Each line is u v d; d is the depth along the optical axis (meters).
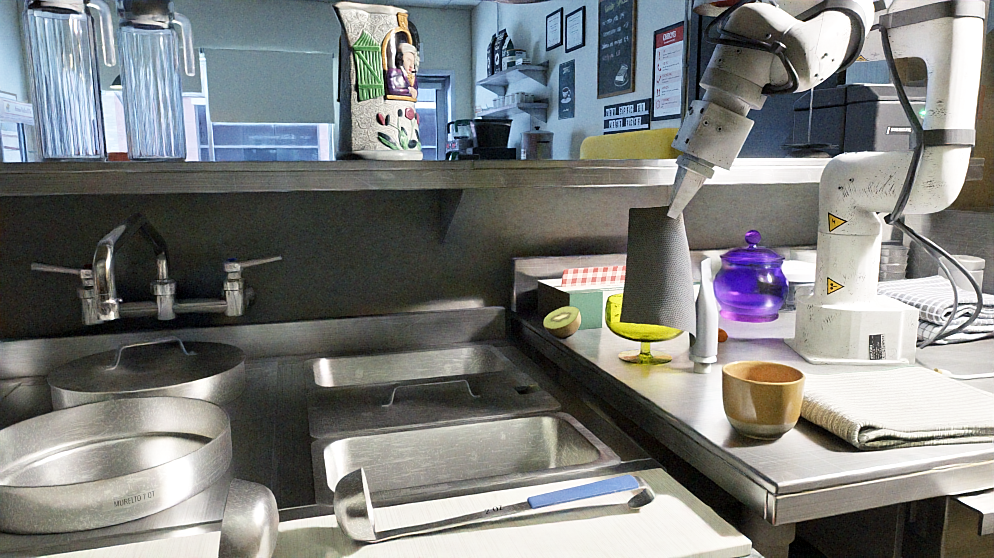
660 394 0.834
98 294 0.742
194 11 6.755
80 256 1.116
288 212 1.196
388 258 1.258
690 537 0.603
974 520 0.689
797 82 0.752
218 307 1.117
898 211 0.882
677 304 0.851
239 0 6.852
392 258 1.260
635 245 0.882
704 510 0.649
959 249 1.424
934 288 1.152
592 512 0.646
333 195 1.213
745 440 0.696
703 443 0.706
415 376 1.202
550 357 1.121
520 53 5.659
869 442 0.666
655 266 0.866
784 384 0.669
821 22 0.757
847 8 0.765
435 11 7.401
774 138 1.895
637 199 1.381
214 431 0.820
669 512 0.646
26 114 4.944
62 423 0.799
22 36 6.387
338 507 0.571
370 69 1.154
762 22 0.772
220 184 0.937
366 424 0.869
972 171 1.305
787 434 0.710
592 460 0.801
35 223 1.091
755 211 1.463
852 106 1.333
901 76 1.512
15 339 1.073
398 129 1.180
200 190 0.931
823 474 0.619
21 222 1.085
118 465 0.825
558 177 1.073
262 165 0.948
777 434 0.688
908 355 0.951
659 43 3.791
